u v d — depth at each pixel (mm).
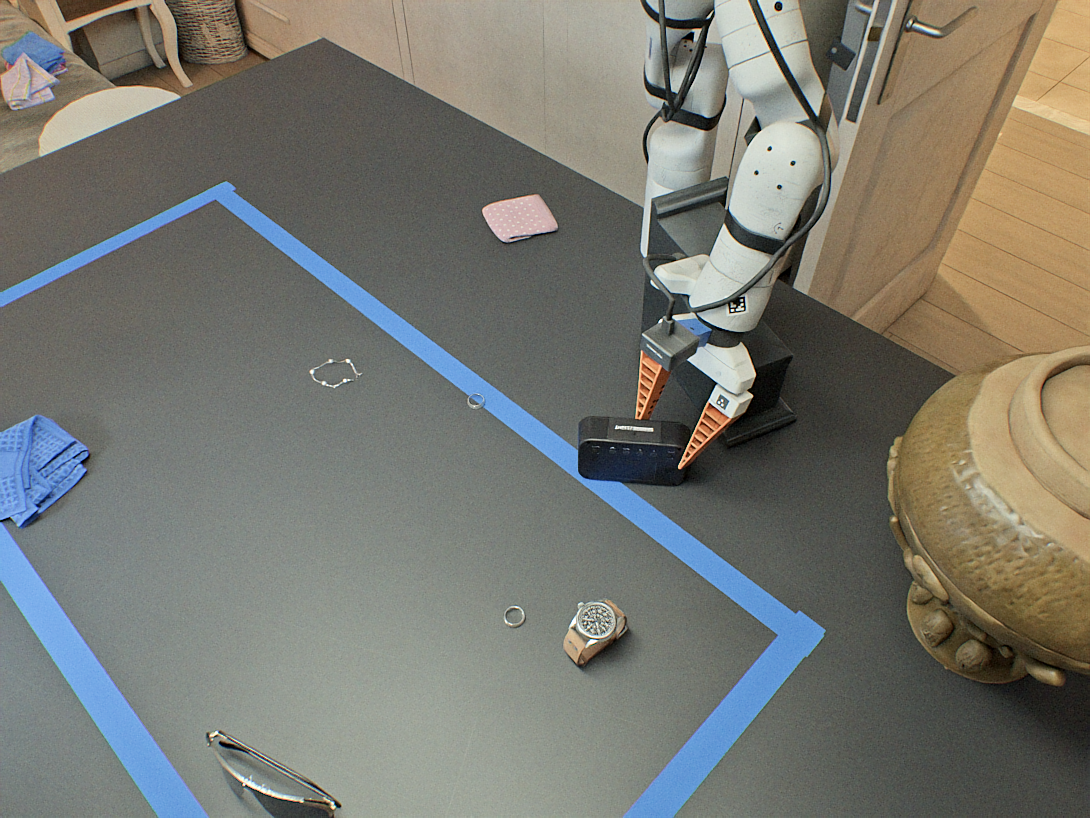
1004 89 1810
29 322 1197
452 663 842
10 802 759
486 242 1298
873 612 870
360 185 1409
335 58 1719
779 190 708
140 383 1111
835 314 1174
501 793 758
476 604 886
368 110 1574
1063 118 2988
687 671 832
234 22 3302
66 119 1769
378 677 834
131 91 1843
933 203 1918
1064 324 2276
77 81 2079
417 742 790
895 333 2264
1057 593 580
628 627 865
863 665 832
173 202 1388
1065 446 603
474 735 794
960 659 802
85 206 1386
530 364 1120
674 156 1103
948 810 740
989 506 611
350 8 2715
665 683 824
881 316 2147
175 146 1505
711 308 797
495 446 1028
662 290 769
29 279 1261
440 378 1106
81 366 1135
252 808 753
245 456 1025
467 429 1047
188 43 3323
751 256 763
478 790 760
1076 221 2582
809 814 741
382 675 835
